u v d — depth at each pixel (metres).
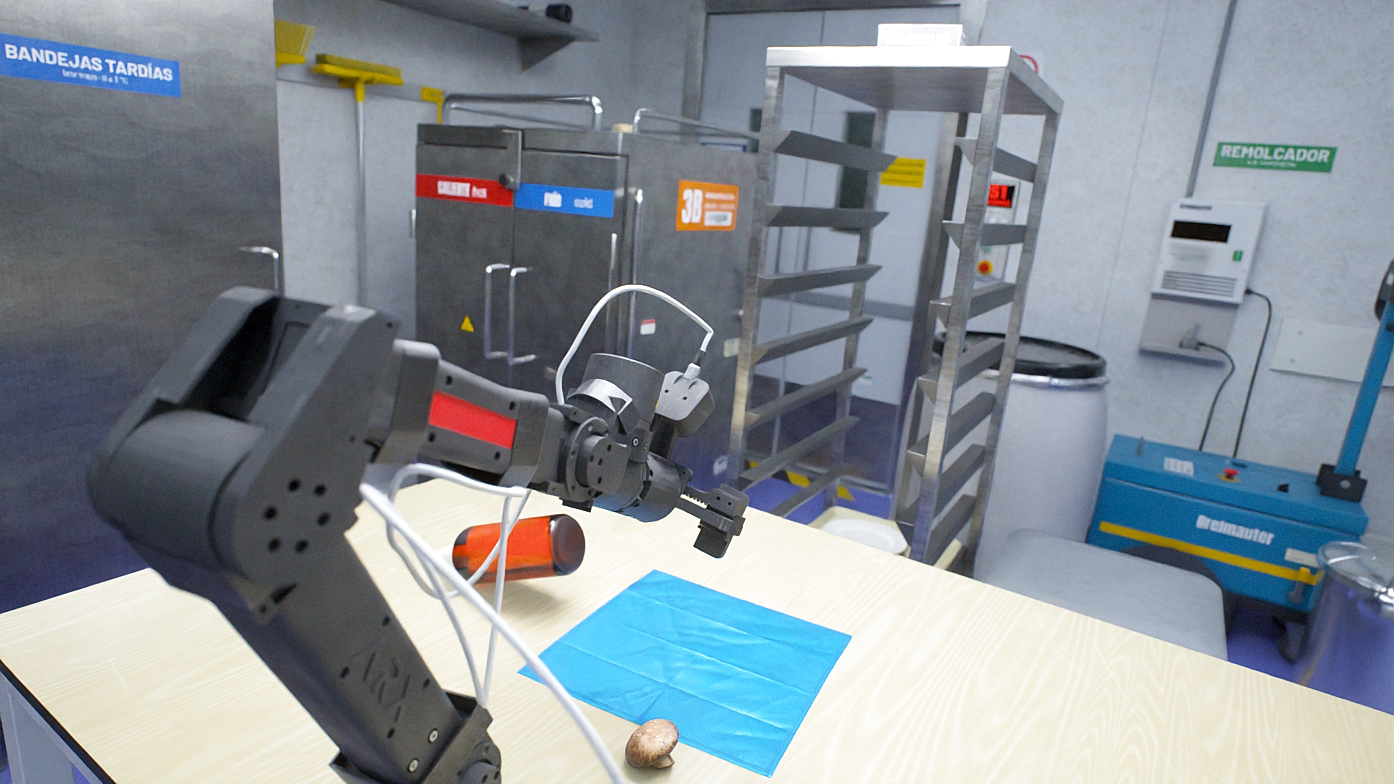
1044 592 1.410
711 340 2.386
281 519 0.300
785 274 1.452
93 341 1.544
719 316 2.397
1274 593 2.364
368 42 2.683
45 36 1.382
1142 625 1.323
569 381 2.027
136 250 1.576
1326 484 2.364
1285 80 2.599
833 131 3.433
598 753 0.334
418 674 0.419
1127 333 2.978
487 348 2.093
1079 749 0.740
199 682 0.728
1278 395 2.764
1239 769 0.730
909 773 0.692
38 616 0.805
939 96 1.472
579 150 1.888
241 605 0.309
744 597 0.971
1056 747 0.741
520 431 0.467
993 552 1.902
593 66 3.670
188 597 0.864
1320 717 0.820
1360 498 2.327
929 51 1.167
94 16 1.436
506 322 2.105
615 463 0.565
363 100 2.632
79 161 1.463
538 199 1.973
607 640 0.854
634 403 0.605
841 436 1.947
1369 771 0.742
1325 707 0.838
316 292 2.714
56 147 1.429
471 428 0.426
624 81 3.882
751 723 0.740
